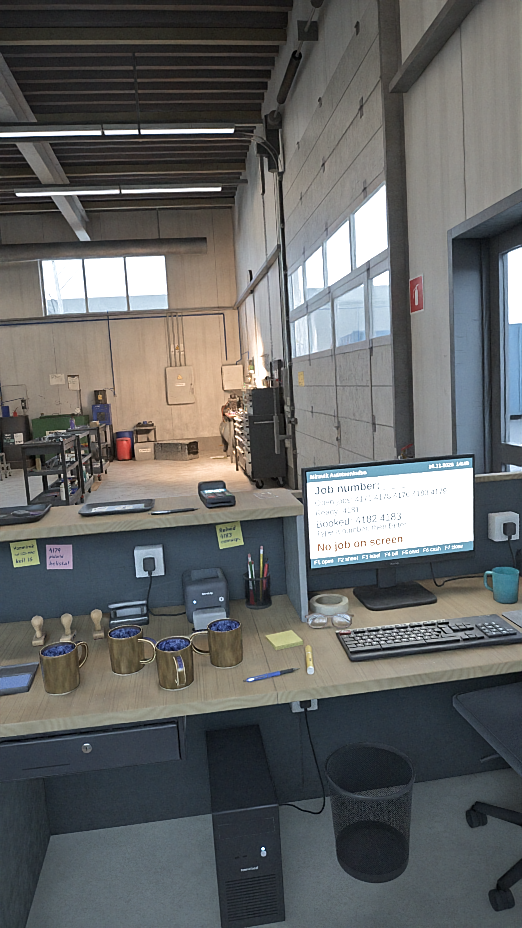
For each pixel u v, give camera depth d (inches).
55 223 474.78
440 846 70.14
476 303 115.91
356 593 72.89
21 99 271.24
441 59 111.26
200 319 499.04
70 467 273.41
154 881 67.59
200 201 455.89
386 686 53.25
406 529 70.91
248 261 408.22
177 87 282.99
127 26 235.56
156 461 458.59
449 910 61.41
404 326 138.98
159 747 51.42
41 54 244.87
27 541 70.62
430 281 124.68
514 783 80.09
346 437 190.59
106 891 66.51
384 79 131.49
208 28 234.33
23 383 486.61
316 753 79.02
